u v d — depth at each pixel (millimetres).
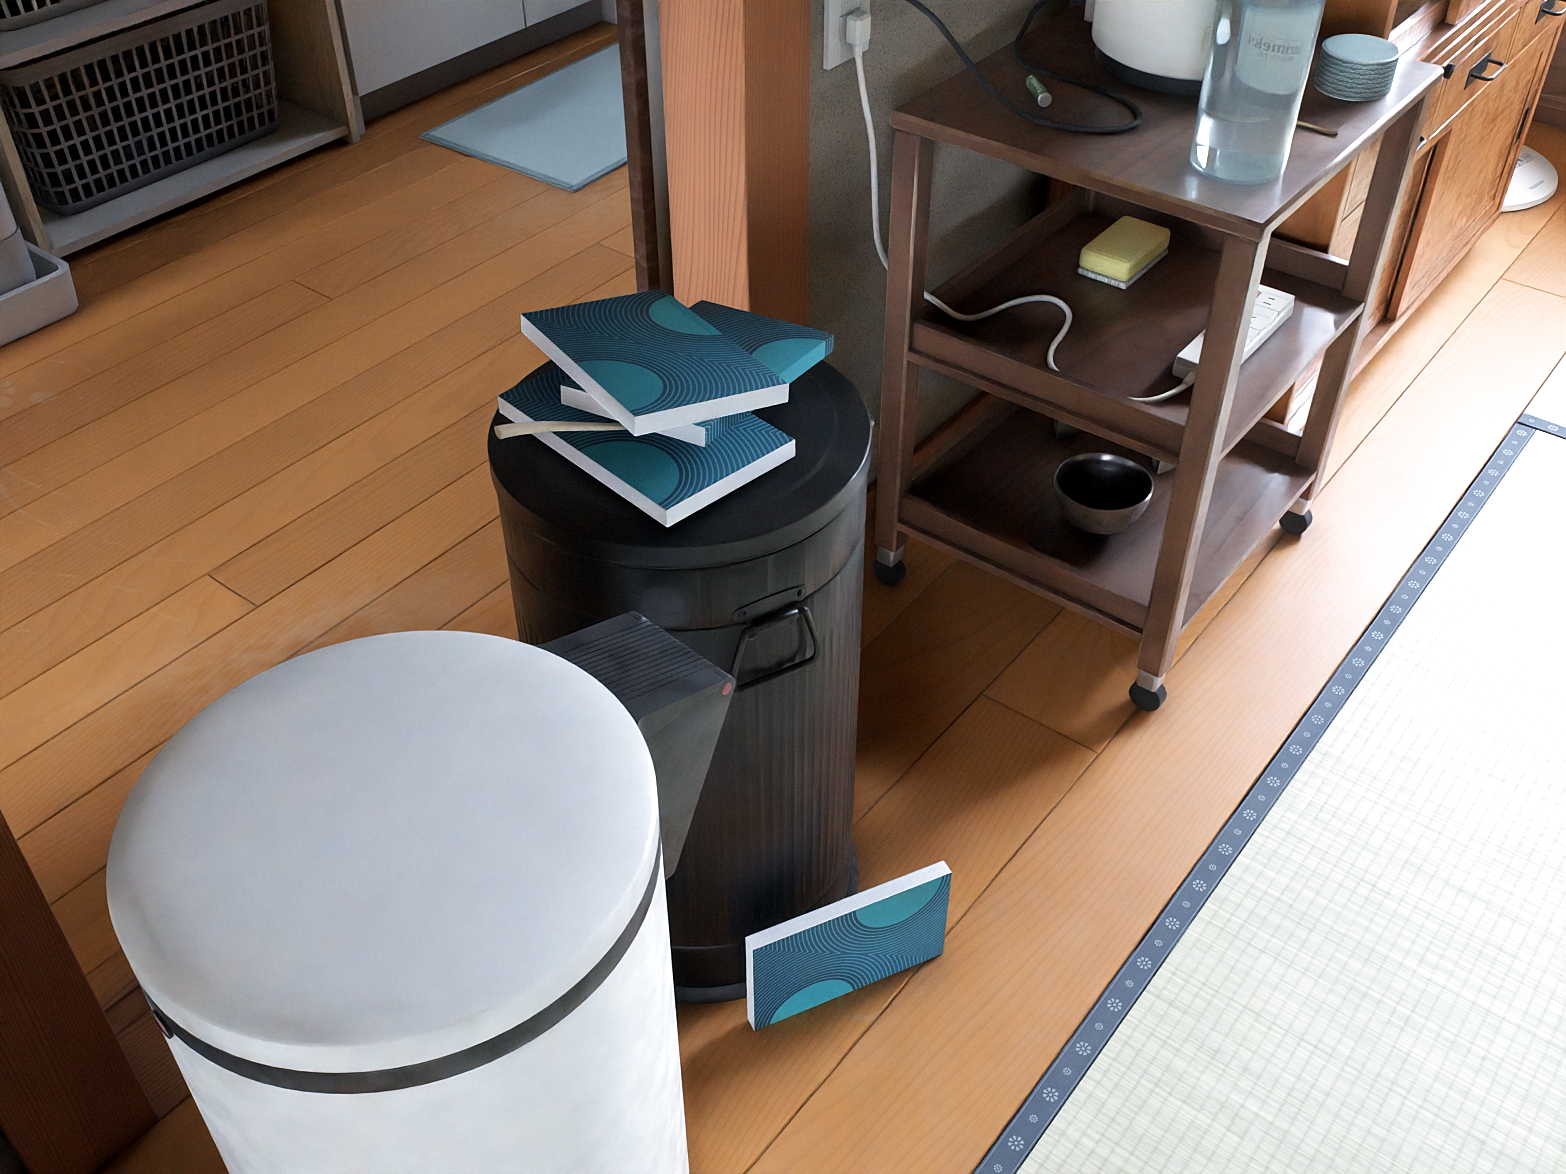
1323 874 1568
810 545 1146
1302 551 1964
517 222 2653
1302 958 1490
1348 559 1952
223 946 780
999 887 1556
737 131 1462
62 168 2537
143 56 2910
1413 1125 1355
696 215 1558
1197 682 1782
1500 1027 1431
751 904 1380
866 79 1613
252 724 898
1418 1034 1425
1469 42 1930
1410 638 1840
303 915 792
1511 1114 1363
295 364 2308
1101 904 1539
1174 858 1583
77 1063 1248
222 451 2137
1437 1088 1383
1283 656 1815
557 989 787
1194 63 1505
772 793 1295
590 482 1139
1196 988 1464
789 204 1566
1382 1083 1387
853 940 1408
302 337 2367
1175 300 1756
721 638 1159
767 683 1208
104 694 1770
